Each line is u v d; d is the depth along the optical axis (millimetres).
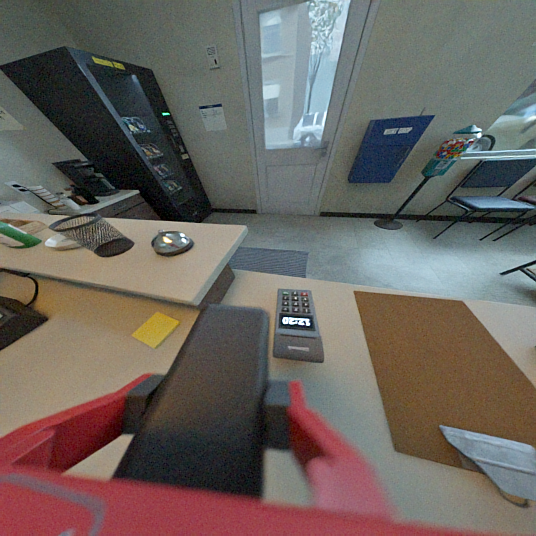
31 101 1212
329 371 272
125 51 1342
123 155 1449
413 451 201
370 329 317
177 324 352
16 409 265
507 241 1667
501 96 1142
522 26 921
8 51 1097
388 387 249
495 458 187
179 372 64
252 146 1767
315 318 308
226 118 1596
